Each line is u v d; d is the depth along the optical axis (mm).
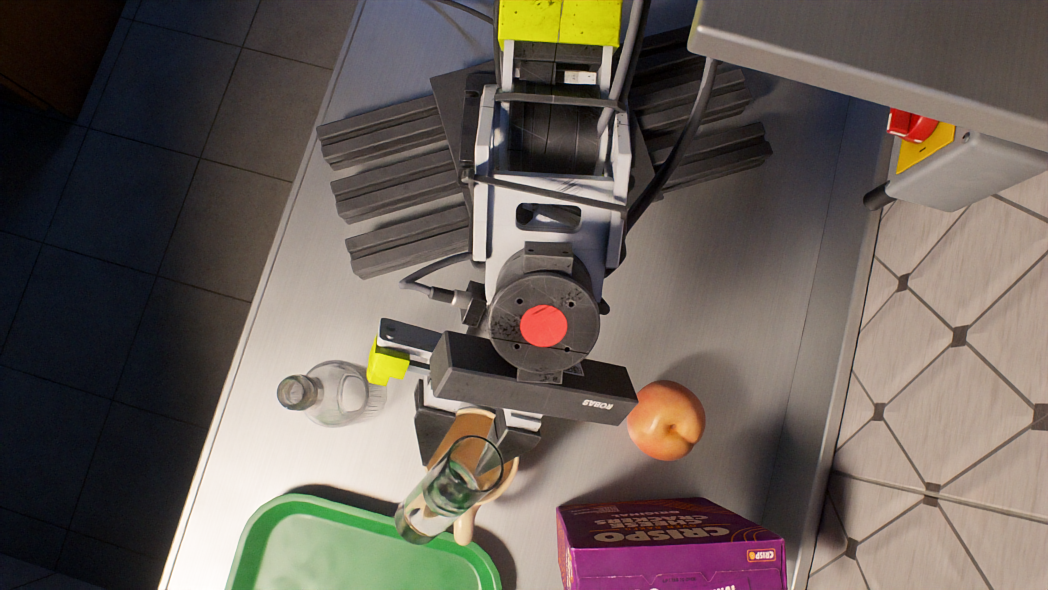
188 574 667
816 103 752
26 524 1531
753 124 705
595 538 499
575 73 523
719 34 267
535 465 687
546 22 342
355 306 711
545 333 323
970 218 486
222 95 1703
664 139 744
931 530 435
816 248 725
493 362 352
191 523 675
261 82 1709
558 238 349
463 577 665
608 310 361
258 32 1731
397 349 405
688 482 685
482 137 329
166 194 1660
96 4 1642
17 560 1413
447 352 343
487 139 329
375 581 663
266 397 696
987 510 388
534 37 344
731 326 711
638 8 324
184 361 1595
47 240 1639
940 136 440
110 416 1572
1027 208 425
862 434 559
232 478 682
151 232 1644
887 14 268
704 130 746
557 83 357
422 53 758
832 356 623
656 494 683
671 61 715
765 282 719
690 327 711
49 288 1620
